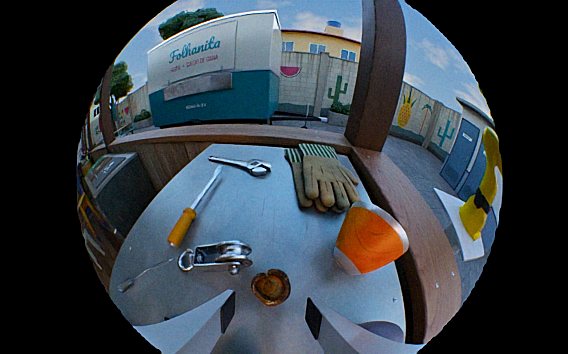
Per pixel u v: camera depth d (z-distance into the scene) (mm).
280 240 196
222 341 72
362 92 391
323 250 186
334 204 246
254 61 1768
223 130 525
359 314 107
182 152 566
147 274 103
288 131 544
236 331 87
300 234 206
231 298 70
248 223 214
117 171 387
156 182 733
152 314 57
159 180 715
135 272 93
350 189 256
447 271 100
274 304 108
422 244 161
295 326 101
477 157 1151
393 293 121
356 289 136
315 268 163
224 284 133
